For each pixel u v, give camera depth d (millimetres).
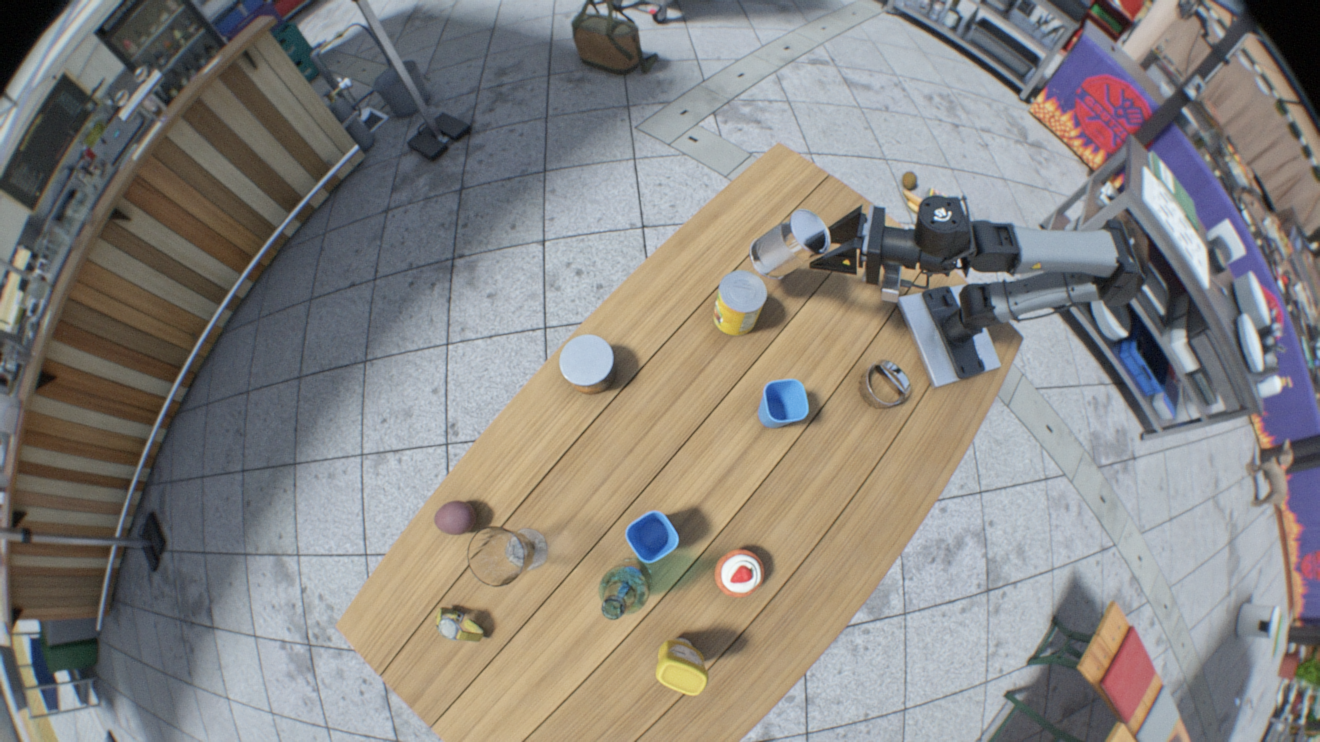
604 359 720
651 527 744
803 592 722
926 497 735
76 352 861
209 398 1700
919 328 763
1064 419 1527
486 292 1687
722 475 755
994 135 1770
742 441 762
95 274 803
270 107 1137
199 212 1182
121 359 1158
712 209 829
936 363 752
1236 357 699
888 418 758
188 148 914
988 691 1381
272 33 1561
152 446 1581
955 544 1481
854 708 1411
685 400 775
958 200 431
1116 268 378
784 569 729
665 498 753
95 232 643
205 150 1001
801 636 711
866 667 1433
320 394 1661
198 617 1532
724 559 688
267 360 1704
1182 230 742
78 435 1020
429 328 1676
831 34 1907
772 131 1769
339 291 1733
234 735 1432
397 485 1590
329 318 1715
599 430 773
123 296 1017
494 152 1805
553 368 792
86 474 1138
